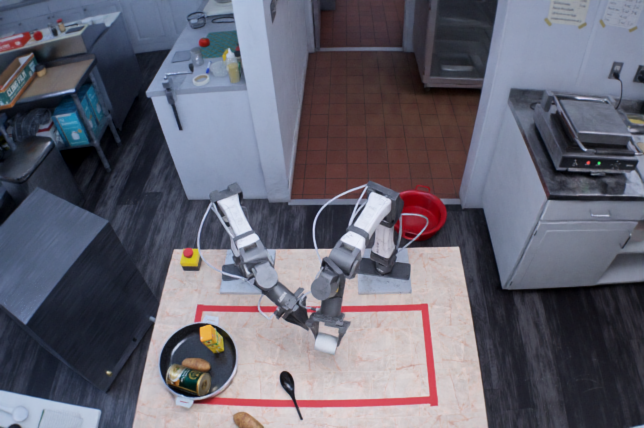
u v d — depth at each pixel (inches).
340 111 144.80
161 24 172.83
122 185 126.93
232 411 52.65
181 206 120.09
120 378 87.80
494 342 90.57
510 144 88.83
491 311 95.50
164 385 54.89
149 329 95.74
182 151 108.09
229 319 61.31
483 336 91.70
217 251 69.16
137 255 109.60
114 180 128.61
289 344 58.60
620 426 74.87
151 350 58.25
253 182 115.95
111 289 79.41
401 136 135.39
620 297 94.81
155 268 106.79
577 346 87.96
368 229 47.70
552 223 76.11
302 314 49.13
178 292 64.42
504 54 81.02
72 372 88.29
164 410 52.61
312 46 169.48
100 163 134.39
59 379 86.99
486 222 112.14
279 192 116.52
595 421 76.45
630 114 80.90
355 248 46.43
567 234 78.24
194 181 116.10
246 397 53.86
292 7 124.00
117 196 123.99
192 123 101.40
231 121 100.93
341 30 184.16
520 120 82.97
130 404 83.99
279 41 101.78
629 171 71.44
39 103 127.49
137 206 120.92
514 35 77.59
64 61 115.73
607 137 68.09
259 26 81.30
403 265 64.87
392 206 50.20
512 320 93.64
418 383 54.21
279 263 67.27
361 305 62.07
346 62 165.60
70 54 115.75
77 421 54.93
